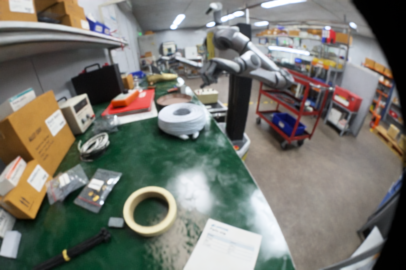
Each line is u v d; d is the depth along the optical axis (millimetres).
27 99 342
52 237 224
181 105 531
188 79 4602
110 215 270
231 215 236
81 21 491
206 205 263
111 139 510
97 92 890
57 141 437
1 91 331
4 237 189
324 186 876
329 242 504
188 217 250
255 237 191
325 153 1175
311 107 1123
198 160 366
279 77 507
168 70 1463
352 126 1251
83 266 182
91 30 630
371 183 577
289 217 804
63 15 374
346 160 976
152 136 485
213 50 785
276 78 521
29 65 470
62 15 373
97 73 807
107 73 816
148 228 219
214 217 240
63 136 477
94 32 626
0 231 184
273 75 515
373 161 732
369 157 814
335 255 402
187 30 9065
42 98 365
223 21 6490
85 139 545
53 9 340
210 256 185
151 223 249
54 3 314
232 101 1087
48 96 396
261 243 180
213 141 419
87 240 215
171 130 447
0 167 333
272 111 1786
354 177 767
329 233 554
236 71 416
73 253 192
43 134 367
